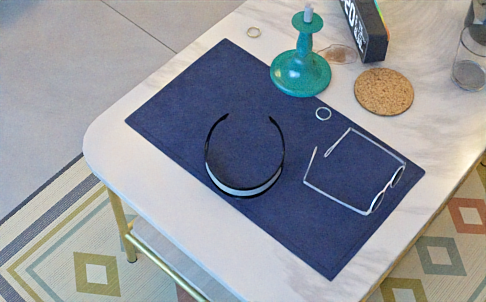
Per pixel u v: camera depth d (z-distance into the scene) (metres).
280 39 1.229
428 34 1.240
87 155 1.092
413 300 1.397
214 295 1.254
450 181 1.065
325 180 1.064
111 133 1.116
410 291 1.408
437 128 1.122
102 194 1.539
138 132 1.114
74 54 1.777
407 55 1.210
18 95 1.703
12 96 1.701
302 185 1.059
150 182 1.065
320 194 1.050
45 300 1.396
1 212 1.516
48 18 1.853
